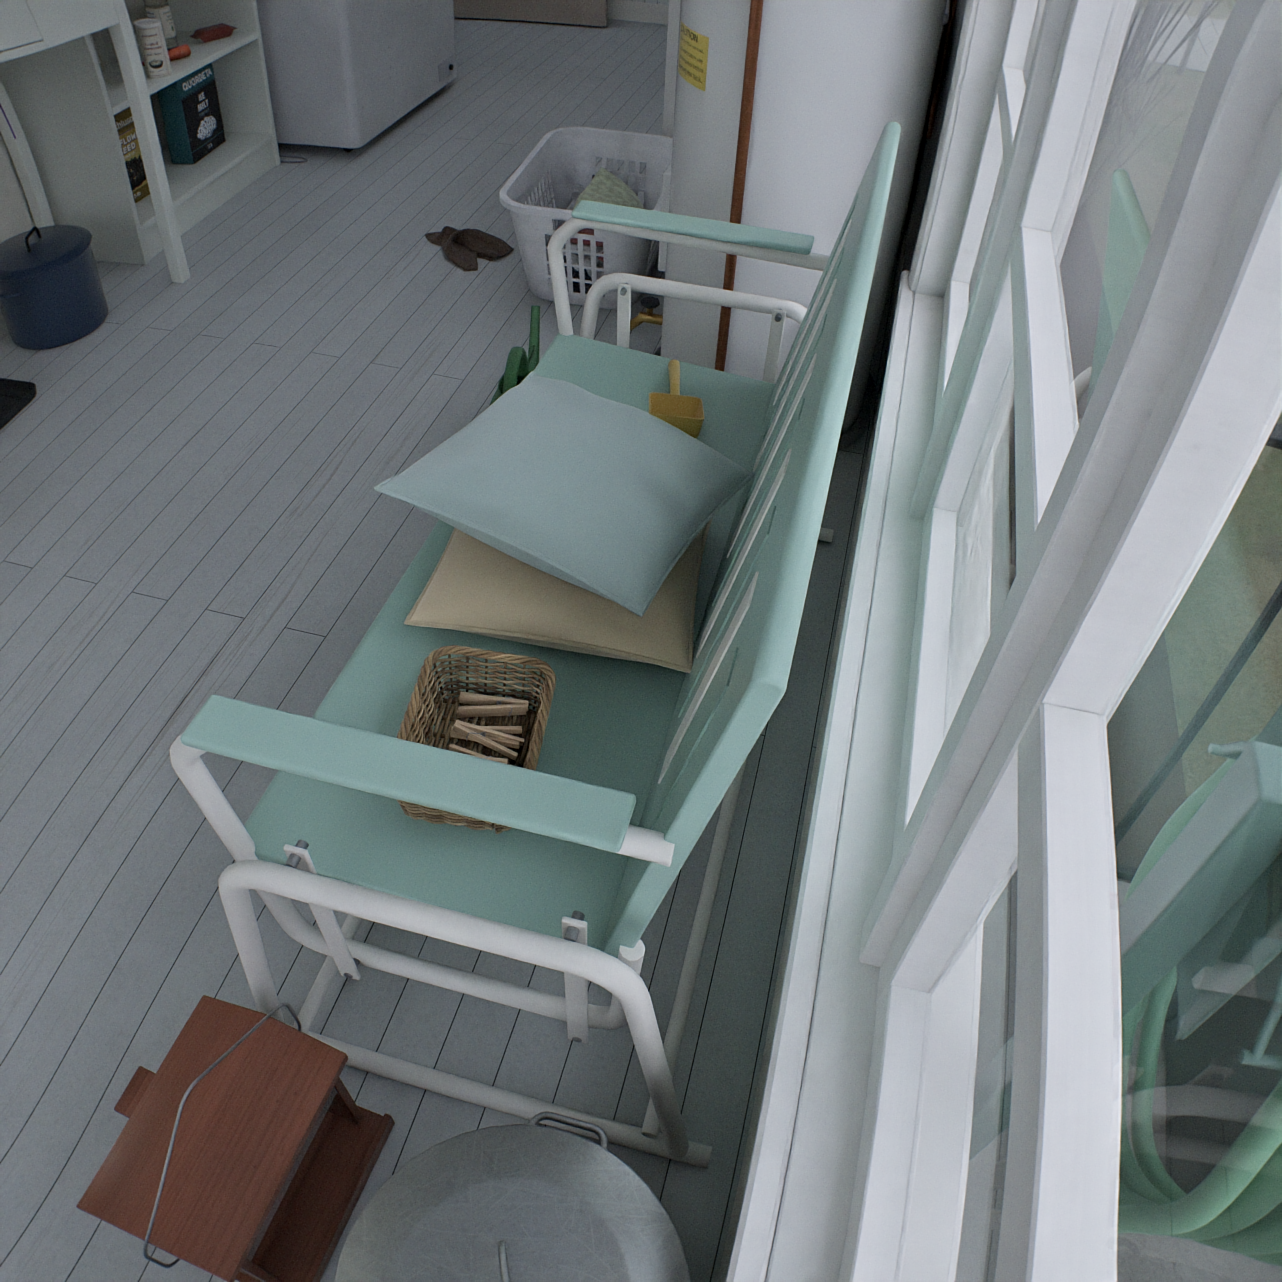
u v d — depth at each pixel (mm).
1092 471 491
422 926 885
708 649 1036
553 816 804
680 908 1464
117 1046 1269
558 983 1376
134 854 1476
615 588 1108
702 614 1348
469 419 2296
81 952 1359
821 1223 755
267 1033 1080
